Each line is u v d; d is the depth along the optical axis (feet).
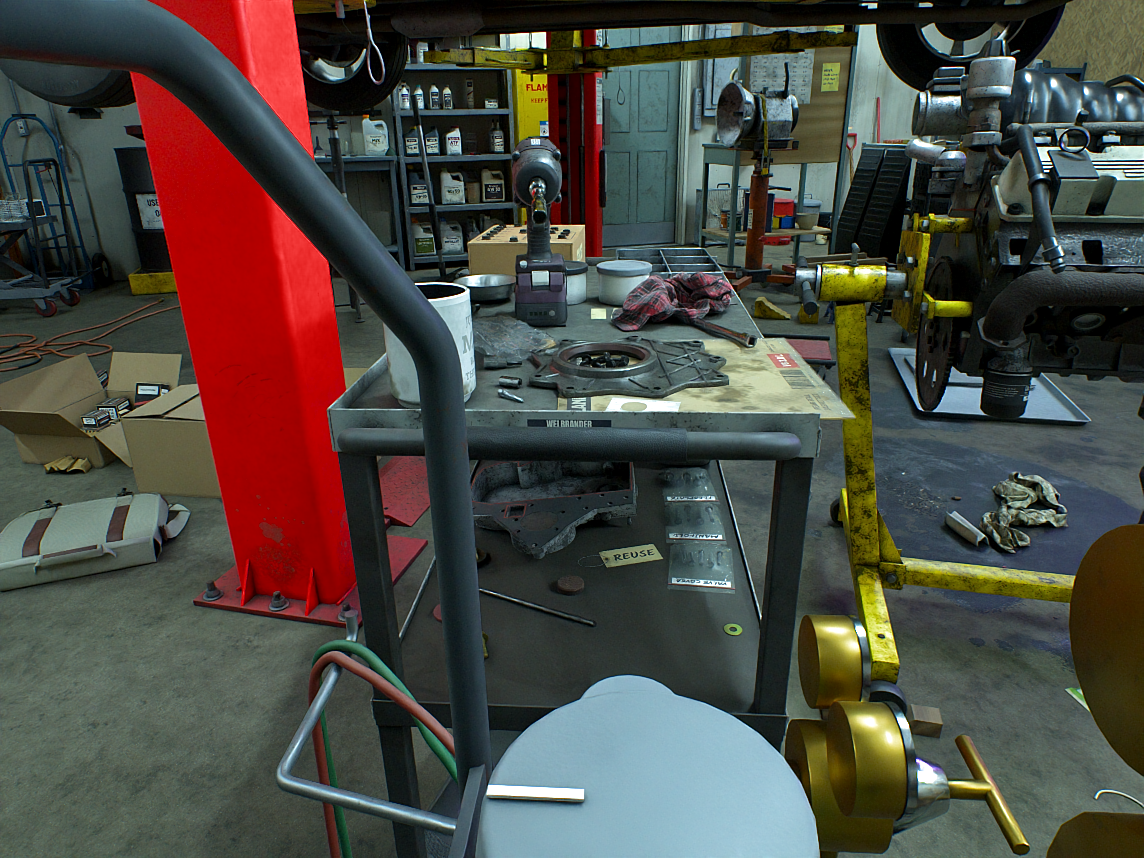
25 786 4.538
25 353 13.361
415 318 1.293
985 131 4.226
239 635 5.850
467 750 1.699
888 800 1.076
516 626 3.465
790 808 0.411
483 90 20.417
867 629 5.112
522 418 2.490
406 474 8.218
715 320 3.778
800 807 0.412
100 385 10.096
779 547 2.614
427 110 18.949
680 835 0.397
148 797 4.447
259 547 6.074
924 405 5.224
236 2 4.504
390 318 1.283
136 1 0.860
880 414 9.923
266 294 5.186
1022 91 4.465
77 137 18.293
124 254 19.461
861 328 5.186
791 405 2.618
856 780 1.076
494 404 2.710
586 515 3.954
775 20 9.253
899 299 5.119
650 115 22.224
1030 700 5.048
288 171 1.084
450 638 1.590
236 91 1.008
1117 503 7.556
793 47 10.484
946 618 5.885
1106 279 3.806
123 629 5.948
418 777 4.546
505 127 20.910
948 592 6.204
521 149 3.487
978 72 4.201
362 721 4.982
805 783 1.264
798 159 17.019
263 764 4.661
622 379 2.855
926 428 9.452
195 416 7.769
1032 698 5.064
